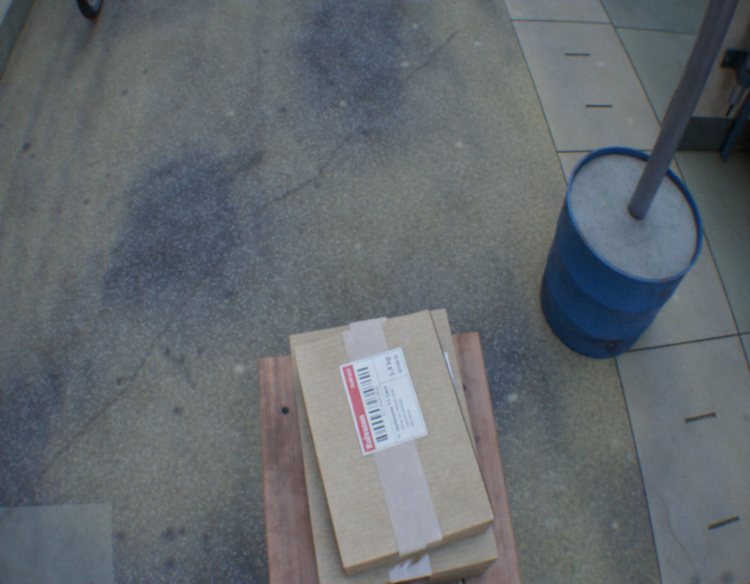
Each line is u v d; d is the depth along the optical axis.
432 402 0.700
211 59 1.887
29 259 1.545
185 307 1.480
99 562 1.196
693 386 1.393
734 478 1.285
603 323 1.286
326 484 0.658
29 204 1.632
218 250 1.554
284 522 0.814
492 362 1.423
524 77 1.851
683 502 1.266
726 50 1.402
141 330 1.451
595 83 1.854
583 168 1.262
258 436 1.340
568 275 1.276
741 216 1.632
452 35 1.937
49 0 2.126
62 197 1.640
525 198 1.634
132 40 1.955
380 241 1.567
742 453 1.312
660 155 1.044
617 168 1.263
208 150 1.706
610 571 1.204
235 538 1.238
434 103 1.788
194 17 1.998
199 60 1.887
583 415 1.364
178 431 1.340
